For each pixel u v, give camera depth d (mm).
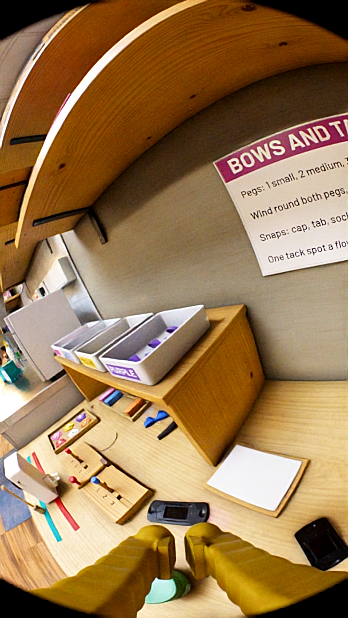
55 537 140
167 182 333
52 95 220
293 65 78
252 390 365
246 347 359
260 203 259
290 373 375
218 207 307
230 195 280
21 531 429
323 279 259
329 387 303
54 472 330
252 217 278
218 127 225
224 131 225
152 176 342
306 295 289
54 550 105
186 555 58
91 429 475
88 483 272
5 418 439
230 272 357
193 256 387
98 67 79
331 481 144
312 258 252
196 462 289
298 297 299
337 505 103
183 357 275
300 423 271
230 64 100
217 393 283
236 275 352
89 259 618
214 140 242
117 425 463
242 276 346
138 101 159
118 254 518
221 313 367
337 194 183
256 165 229
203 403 259
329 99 100
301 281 284
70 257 686
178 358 266
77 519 195
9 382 785
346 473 140
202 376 263
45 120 303
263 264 306
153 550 50
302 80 99
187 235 371
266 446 264
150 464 314
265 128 189
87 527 177
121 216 444
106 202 449
